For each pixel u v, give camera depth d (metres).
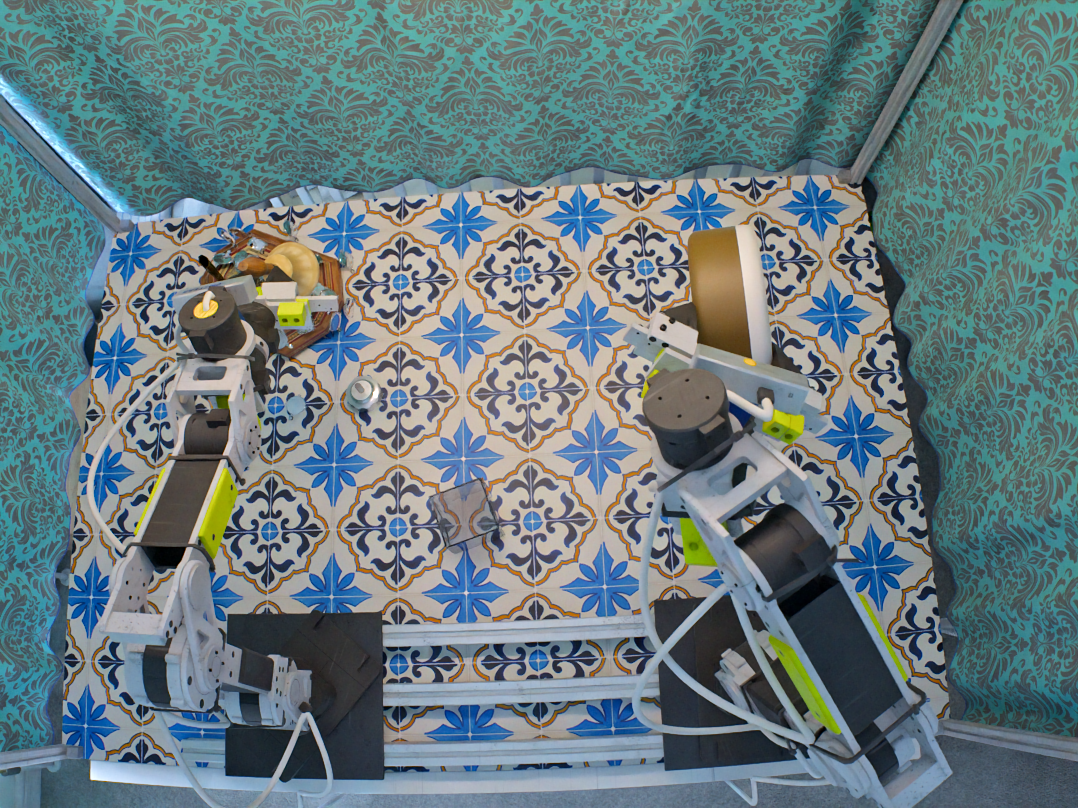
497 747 1.010
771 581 0.538
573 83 1.091
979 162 0.930
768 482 0.547
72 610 1.116
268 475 1.170
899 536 1.100
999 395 0.921
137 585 0.681
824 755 0.624
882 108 1.137
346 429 1.188
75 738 1.056
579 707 1.050
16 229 1.087
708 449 0.547
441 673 1.072
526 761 1.003
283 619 1.068
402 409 1.194
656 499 0.601
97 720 1.064
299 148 1.217
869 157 1.212
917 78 1.017
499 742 1.013
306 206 1.313
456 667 1.074
